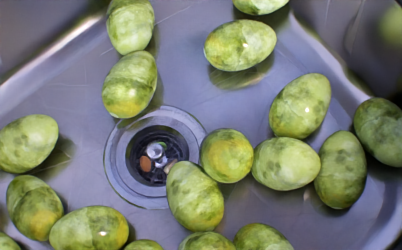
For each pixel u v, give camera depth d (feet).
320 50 1.736
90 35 1.807
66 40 1.795
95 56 1.789
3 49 1.696
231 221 1.621
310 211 1.614
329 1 1.604
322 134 1.675
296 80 1.604
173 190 1.544
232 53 1.635
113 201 1.659
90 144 1.712
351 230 1.592
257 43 1.643
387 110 1.545
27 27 1.693
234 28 1.641
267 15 1.790
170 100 1.735
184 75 1.754
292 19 1.768
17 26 1.663
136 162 1.764
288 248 1.480
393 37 1.455
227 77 1.743
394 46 1.475
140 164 1.717
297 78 1.612
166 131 1.774
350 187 1.509
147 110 1.728
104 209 1.547
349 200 1.523
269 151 1.535
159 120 1.715
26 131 1.587
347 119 1.682
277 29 1.775
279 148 1.525
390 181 1.622
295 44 1.757
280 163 1.510
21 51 1.742
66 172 1.692
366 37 1.560
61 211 1.574
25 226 1.532
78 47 1.799
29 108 1.755
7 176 1.698
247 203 1.632
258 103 1.714
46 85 1.772
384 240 1.574
